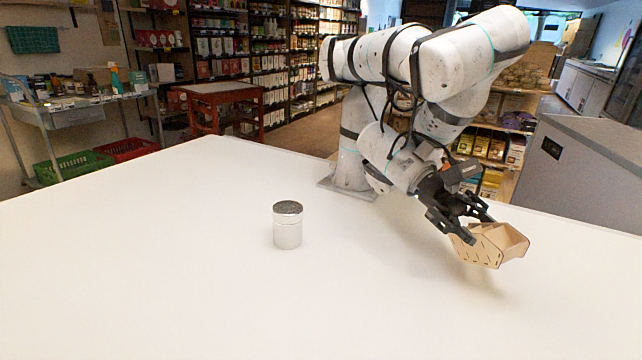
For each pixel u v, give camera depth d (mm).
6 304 556
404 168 713
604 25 8572
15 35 2018
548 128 1663
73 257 671
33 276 618
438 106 628
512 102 2730
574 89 6949
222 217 837
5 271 626
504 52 493
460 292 641
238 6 3286
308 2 4658
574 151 1427
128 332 520
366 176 892
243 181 1032
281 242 723
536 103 2724
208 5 2952
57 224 772
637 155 1173
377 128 785
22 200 859
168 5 2655
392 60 595
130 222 795
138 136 3004
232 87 2534
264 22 3888
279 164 1171
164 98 3136
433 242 788
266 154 1253
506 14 506
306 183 1043
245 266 675
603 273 717
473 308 605
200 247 723
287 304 590
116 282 615
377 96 885
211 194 944
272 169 1128
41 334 509
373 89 880
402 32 580
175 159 1161
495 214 928
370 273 676
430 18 4159
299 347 512
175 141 2963
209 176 1051
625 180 1126
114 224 784
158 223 798
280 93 4340
